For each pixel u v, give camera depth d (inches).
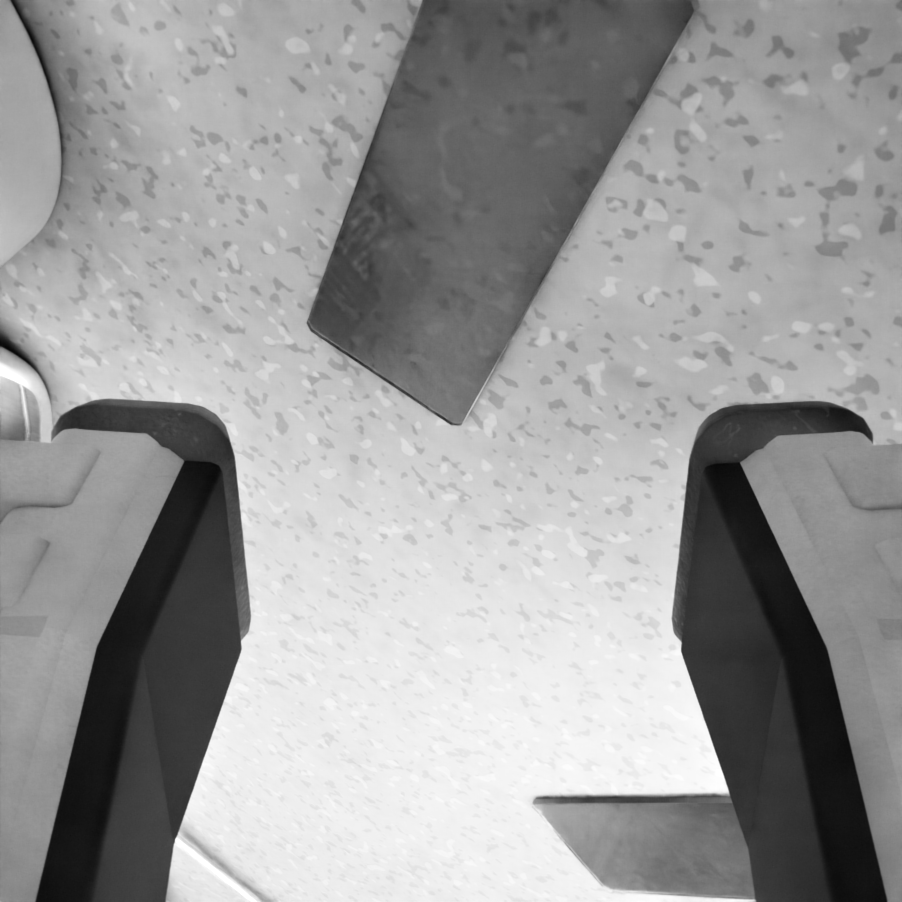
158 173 7.53
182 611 3.79
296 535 9.34
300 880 13.65
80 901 2.84
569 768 9.64
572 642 8.60
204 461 4.12
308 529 9.22
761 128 5.53
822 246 5.76
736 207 5.84
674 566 7.62
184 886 15.55
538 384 7.18
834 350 6.09
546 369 7.07
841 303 5.91
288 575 9.76
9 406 9.95
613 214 6.19
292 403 8.35
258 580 10.02
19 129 7.33
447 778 10.65
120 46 7.01
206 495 3.99
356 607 9.59
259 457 8.93
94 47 7.11
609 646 8.43
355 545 9.07
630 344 6.67
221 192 7.38
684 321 6.41
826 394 6.28
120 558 3.70
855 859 2.92
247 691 11.35
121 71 7.13
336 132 6.68
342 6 6.15
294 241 7.36
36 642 3.38
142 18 6.80
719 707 4.06
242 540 4.40
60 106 7.55
